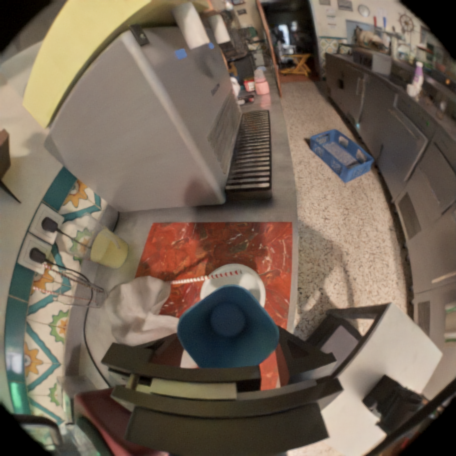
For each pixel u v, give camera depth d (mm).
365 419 120
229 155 355
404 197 731
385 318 251
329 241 1069
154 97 149
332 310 746
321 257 1041
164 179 298
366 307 390
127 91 138
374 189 1088
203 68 224
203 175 274
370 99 837
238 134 417
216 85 285
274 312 233
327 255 1030
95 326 329
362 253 929
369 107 906
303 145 1606
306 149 1563
